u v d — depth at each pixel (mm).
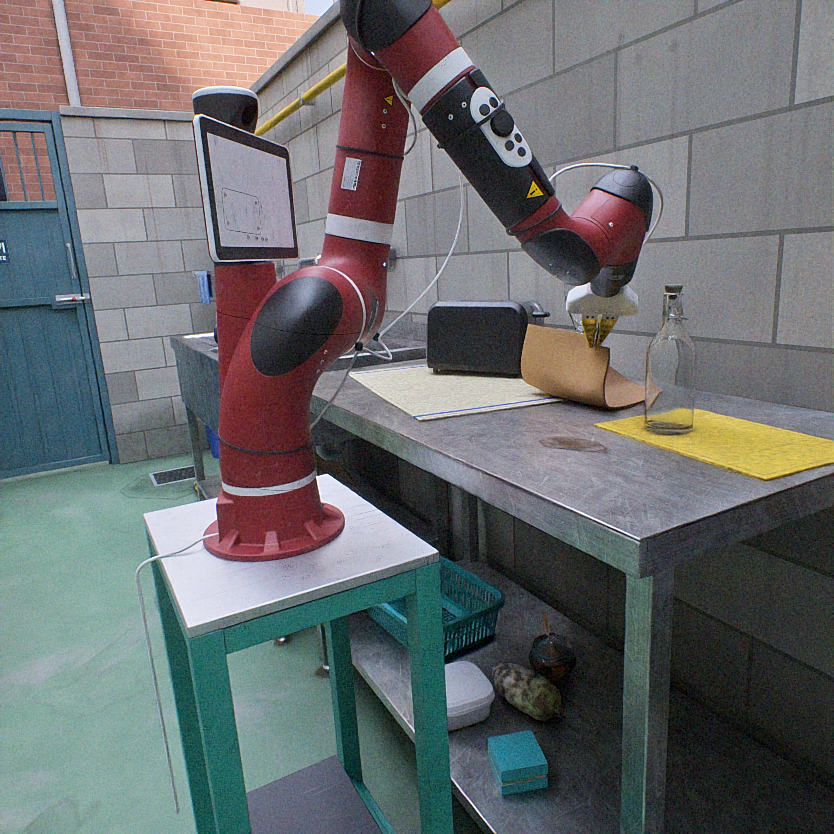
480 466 919
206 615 747
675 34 1250
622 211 884
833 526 1136
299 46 2843
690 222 1289
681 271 1326
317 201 3010
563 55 1514
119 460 4244
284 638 2107
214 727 765
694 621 1445
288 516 908
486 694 1380
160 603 1083
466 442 1043
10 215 3743
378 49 789
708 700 1447
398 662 1621
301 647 2079
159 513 1076
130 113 3874
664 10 1262
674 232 1325
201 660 742
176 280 4186
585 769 1253
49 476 4061
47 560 2838
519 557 2017
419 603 878
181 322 4248
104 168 3880
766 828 1105
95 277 3961
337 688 1285
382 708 1772
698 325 1311
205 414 2506
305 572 838
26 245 3804
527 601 1870
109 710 1830
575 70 1489
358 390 1522
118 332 4078
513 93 1689
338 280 884
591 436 1036
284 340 822
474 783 1235
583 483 829
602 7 1392
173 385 4295
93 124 3812
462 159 827
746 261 1198
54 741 1719
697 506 735
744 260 1201
